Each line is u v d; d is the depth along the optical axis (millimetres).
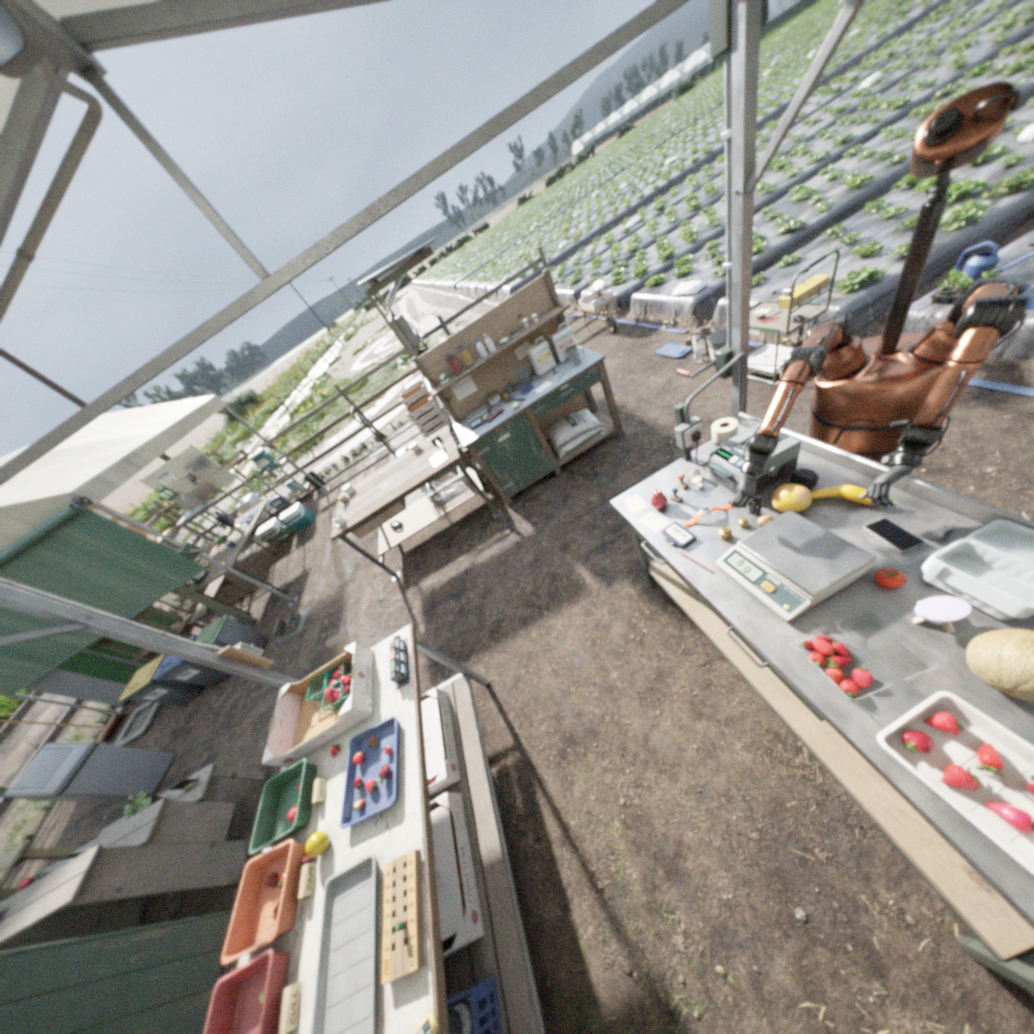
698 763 1495
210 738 3106
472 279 15105
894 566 944
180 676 3388
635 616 2056
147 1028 1500
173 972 1642
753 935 1150
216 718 3258
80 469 3126
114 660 4123
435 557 3361
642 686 1792
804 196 4265
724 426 1495
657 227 6645
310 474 6460
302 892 1051
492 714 2058
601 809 1542
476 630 2535
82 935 2008
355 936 943
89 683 3901
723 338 3298
